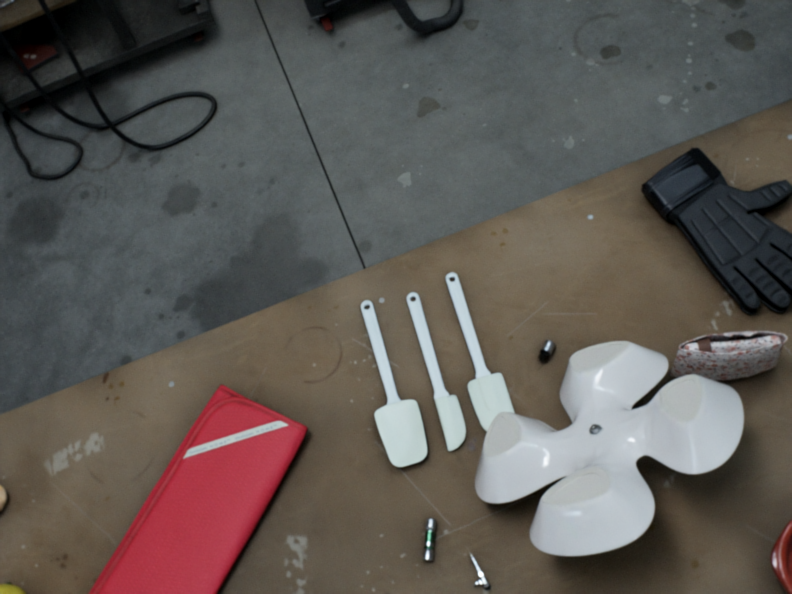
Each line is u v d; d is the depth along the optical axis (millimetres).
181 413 1397
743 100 2411
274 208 2486
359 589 1250
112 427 1404
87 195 2599
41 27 2716
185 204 2535
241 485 1300
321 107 2603
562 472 1176
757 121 1458
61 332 2426
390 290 1430
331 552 1276
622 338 1342
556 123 2466
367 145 2526
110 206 2571
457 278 1415
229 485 1302
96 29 2677
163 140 2639
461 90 2556
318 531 1291
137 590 1261
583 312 1368
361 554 1269
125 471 1371
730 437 1081
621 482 1073
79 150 2655
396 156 2497
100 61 2621
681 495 1237
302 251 2418
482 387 1334
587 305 1372
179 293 2421
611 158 2397
